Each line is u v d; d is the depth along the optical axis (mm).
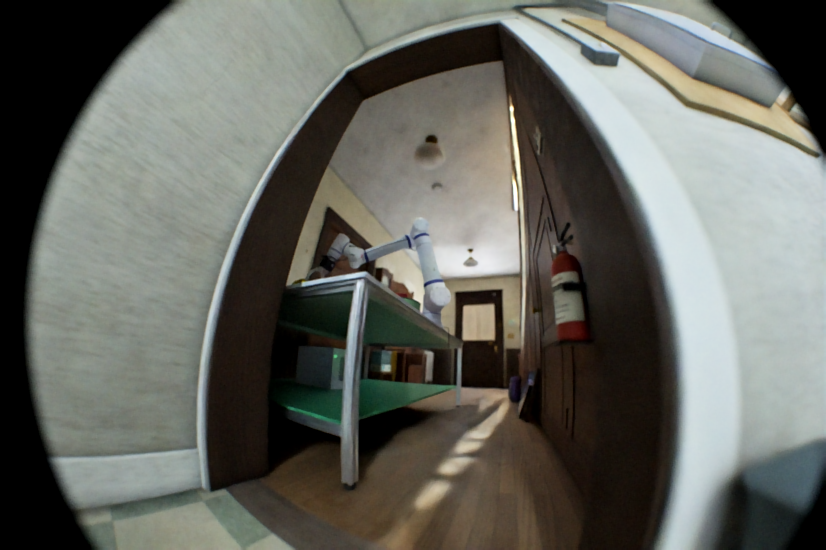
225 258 467
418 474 709
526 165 1391
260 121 477
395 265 3843
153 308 280
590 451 514
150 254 262
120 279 197
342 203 2417
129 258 212
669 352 156
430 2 617
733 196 144
